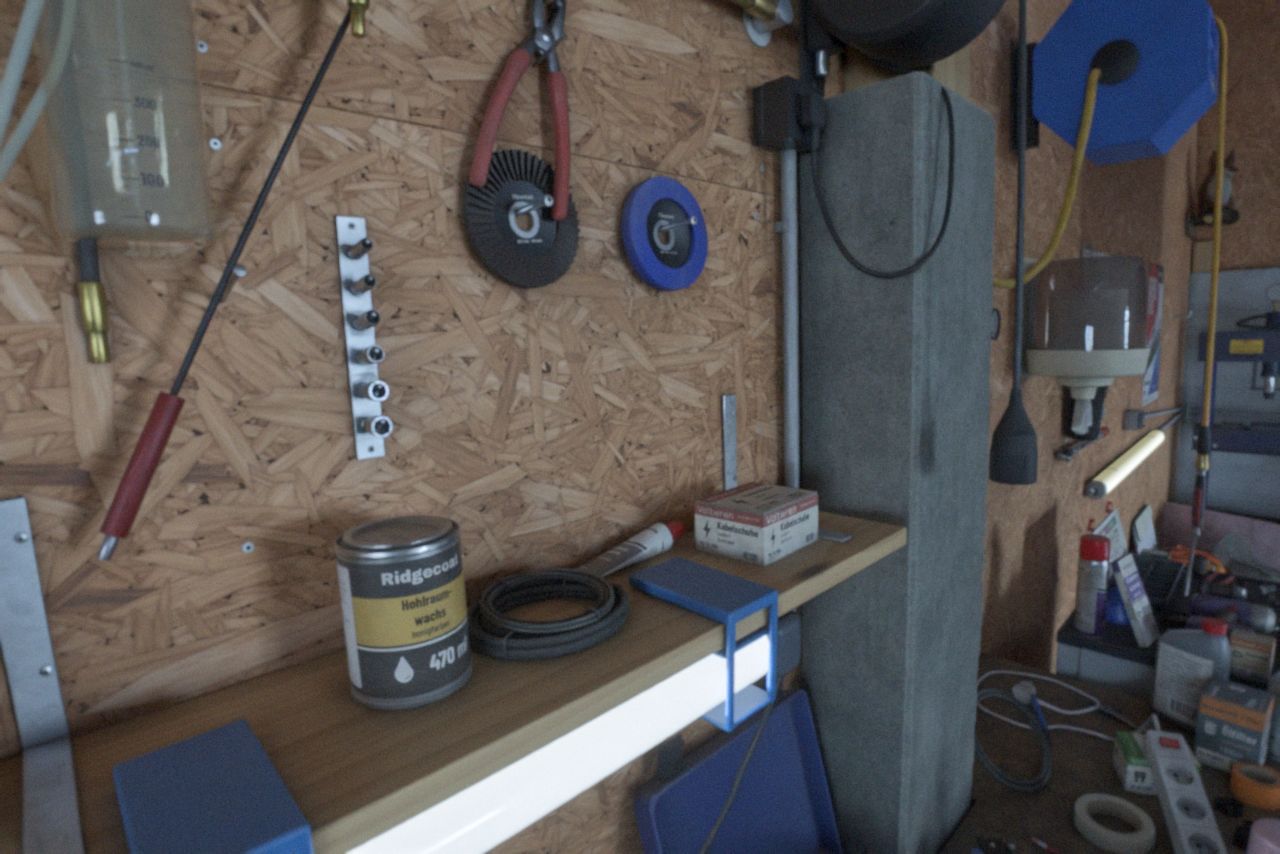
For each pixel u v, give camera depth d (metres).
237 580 0.465
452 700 0.439
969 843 1.022
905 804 0.912
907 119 0.795
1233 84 3.958
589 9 0.649
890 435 0.862
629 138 0.698
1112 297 1.504
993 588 1.666
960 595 0.989
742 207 0.839
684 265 0.741
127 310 0.410
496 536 0.617
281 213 0.469
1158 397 3.491
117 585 0.415
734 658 0.544
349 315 0.505
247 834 0.301
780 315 0.914
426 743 0.392
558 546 0.669
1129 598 1.463
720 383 0.832
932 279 0.835
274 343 0.473
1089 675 1.504
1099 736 1.264
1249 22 3.856
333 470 0.508
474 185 0.558
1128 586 1.470
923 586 0.884
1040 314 1.793
